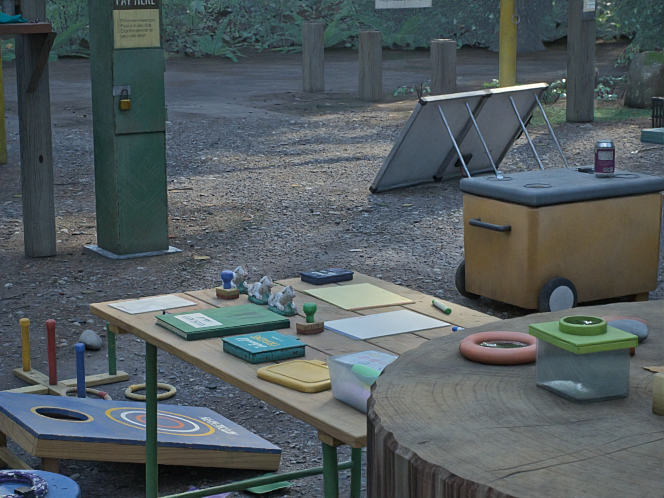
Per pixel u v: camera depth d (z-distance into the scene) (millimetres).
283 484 3553
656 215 5297
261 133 10511
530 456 1418
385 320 2886
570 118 11014
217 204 7576
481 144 8319
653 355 1766
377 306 3000
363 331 2804
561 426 1506
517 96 8201
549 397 1604
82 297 5553
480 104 7957
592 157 9143
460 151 8215
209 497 3455
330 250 6400
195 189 8061
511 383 1656
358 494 3296
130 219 6267
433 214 7243
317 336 2783
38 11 6121
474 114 7991
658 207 5296
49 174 6247
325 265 6080
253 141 10079
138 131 6213
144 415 3762
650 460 1405
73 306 5415
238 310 2924
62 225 7015
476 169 8491
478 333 1799
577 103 10932
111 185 6250
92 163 9088
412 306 3011
